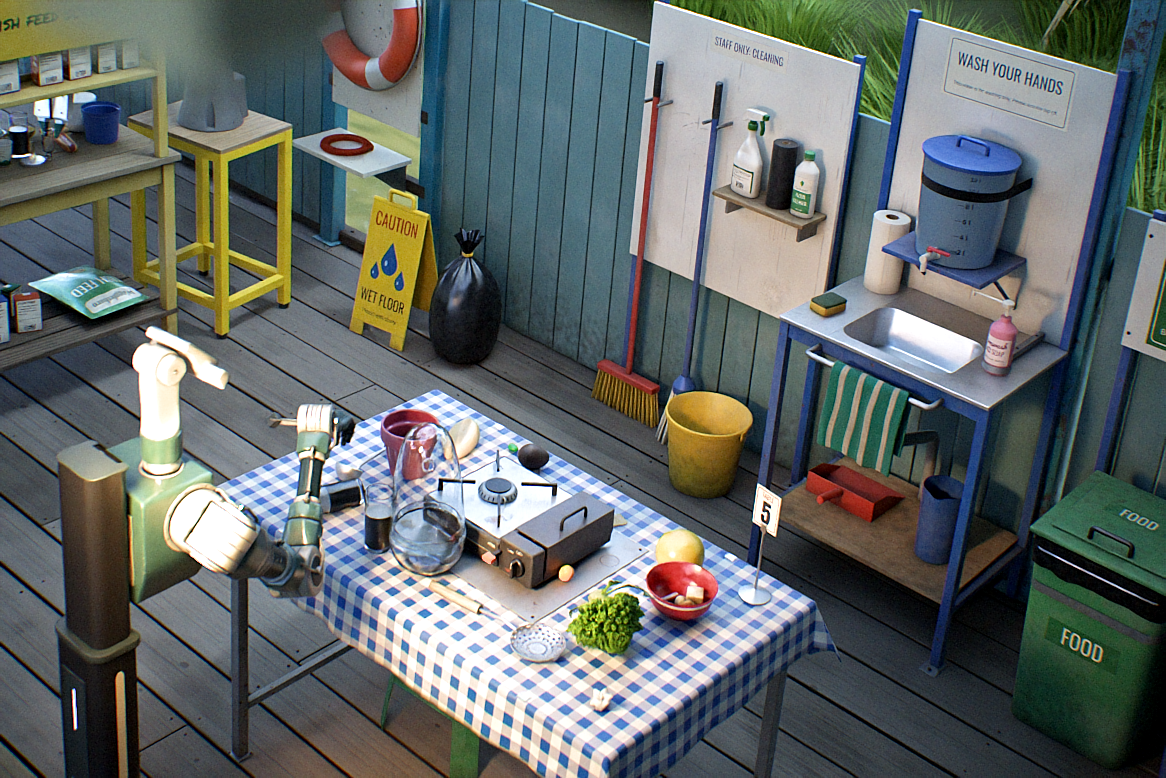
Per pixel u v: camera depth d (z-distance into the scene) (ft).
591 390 19.016
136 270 19.795
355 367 18.984
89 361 18.546
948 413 16.092
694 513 16.738
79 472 8.846
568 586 11.186
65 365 18.412
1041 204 14.591
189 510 9.167
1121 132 14.022
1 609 14.309
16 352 17.082
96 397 17.830
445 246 20.712
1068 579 13.346
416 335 19.871
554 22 18.471
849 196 16.277
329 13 0.607
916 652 14.908
